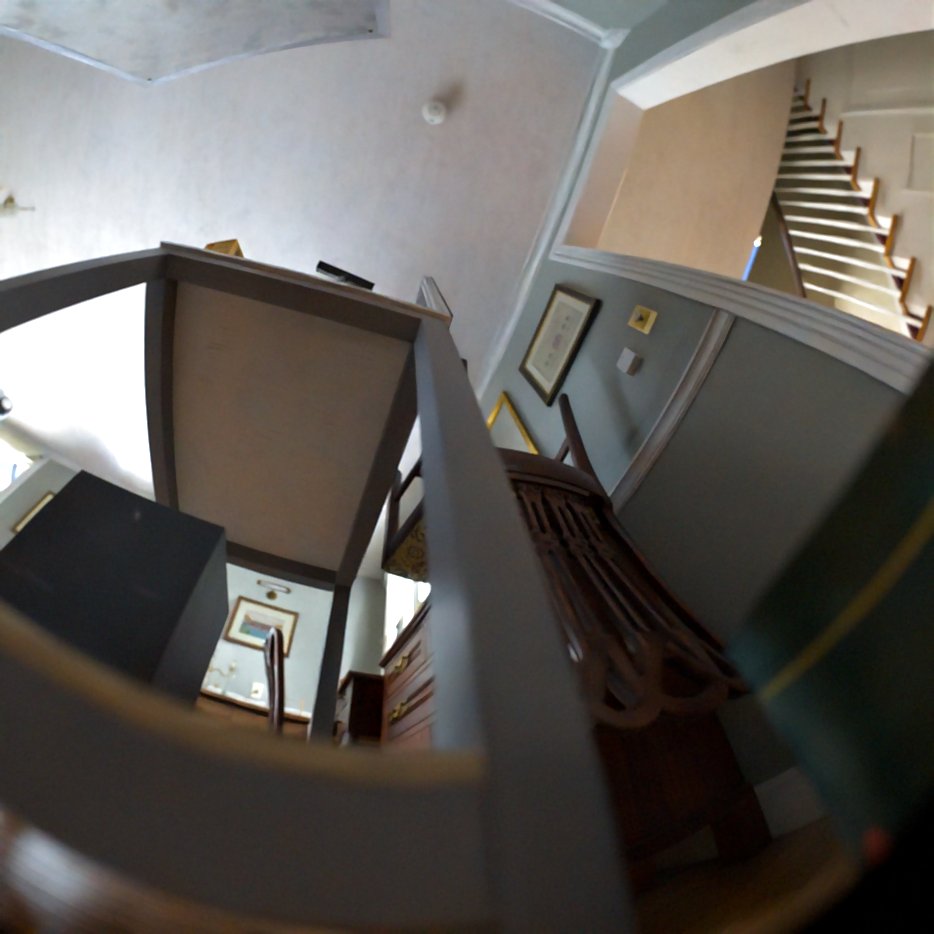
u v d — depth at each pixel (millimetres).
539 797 68
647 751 289
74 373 2290
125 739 55
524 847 51
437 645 157
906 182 592
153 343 656
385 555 974
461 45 1464
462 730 102
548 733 92
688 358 766
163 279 603
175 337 703
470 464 255
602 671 300
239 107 1603
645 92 1192
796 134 1908
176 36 331
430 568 210
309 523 909
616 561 579
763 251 2500
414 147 1722
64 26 203
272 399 760
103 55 305
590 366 1217
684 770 247
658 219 1809
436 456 279
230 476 852
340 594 919
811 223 1894
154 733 62
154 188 1770
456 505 209
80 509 340
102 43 276
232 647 1998
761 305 548
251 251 1955
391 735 763
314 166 1764
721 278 677
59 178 1670
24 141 1503
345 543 938
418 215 1876
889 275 1134
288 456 820
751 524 472
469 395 374
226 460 831
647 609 444
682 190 1716
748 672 85
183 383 747
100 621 242
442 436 282
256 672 1900
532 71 1507
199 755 61
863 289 1394
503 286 2027
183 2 260
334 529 916
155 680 228
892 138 600
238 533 940
